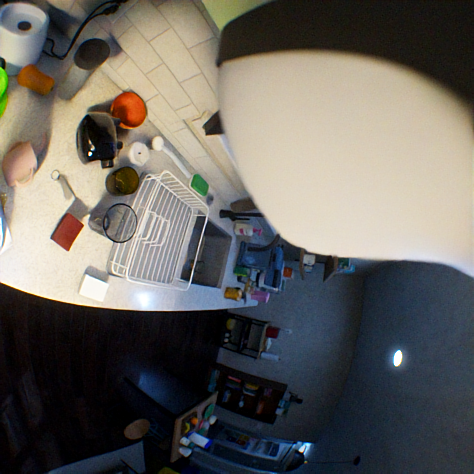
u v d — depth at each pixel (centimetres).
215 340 283.8
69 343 77.8
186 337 211.0
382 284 173.7
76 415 48.5
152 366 152.8
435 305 62.7
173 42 24.8
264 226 128.7
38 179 23.1
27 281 20.7
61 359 66.1
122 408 100.6
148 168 54.5
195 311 229.8
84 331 92.8
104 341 107.6
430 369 38.4
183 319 206.3
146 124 50.3
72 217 29.9
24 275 20.1
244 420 218.2
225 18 5.7
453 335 32.3
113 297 44.4
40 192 24.2
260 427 201.0
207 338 259.4
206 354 257.1
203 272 116.1
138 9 12.9
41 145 21.6
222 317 304.5
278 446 260.7
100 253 41.1
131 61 28.6
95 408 72.6
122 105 39.2
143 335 147.8
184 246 75.1
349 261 120.4
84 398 68.2
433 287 70.8
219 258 115.9
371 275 221.3
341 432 99.3
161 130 55.9
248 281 145.3
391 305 136.5
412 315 90.6
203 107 44.7
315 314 261.8
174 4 14.0
